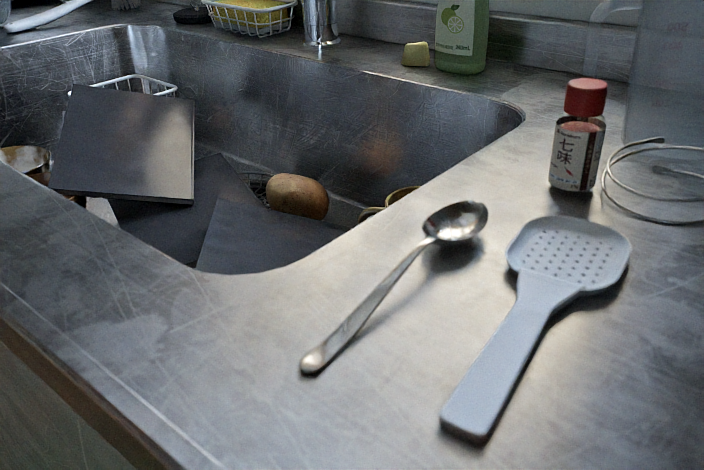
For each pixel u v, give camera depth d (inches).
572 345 12.69
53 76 38.49
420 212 17.70
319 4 32.76
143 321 13.82
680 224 16.59
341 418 11.21
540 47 28.78
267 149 37.08
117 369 12.52
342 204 33.63
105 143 32.48
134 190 30.61
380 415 11.24
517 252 15.43
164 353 12.88
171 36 39.37
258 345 13.00
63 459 21.79
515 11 29.80
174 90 38.24
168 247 28.72
